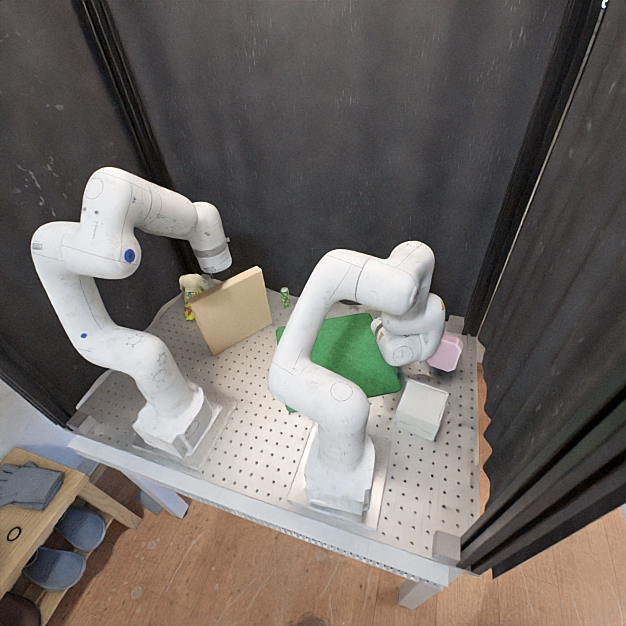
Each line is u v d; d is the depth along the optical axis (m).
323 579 1.135
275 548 1.209
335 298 0.560
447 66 0.598
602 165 0.422
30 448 1.141
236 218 0.993
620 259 0.371
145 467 0.720
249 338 0.981
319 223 0.912
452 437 0.728
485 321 0.878
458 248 0.824
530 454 0.469
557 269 0.507
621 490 0.293
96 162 0.789
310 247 0.969
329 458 0.569
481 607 1.057
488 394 0.774
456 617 1.043
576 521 0.349
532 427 0.509
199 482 0.692
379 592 1.101
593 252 0.404
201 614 1.084
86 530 1.080
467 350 0.902
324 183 0.833
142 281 1.006
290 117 0.740
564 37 0.490
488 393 0.778
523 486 0.364
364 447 0.629
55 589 1.002
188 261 1.095
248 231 1.010
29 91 0.639
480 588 1.092
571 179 0.518
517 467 0.512
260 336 0.985
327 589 1.114
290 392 0.507
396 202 0.809
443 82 0.615
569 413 0.386
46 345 0.751
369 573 1.140
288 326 0.539
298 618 1.065
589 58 0.498
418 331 0.657
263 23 0.635
